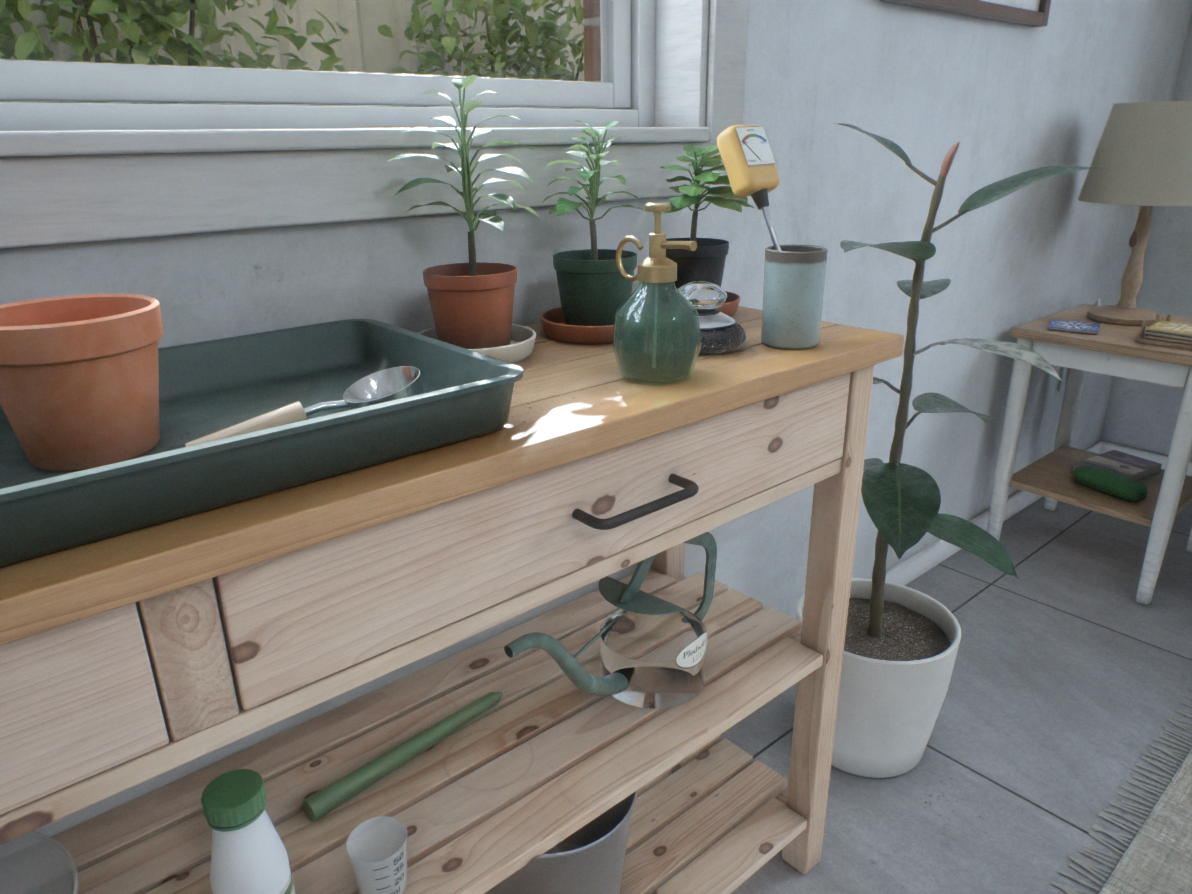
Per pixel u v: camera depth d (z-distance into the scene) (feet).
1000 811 4.077
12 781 1.452
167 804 2.614
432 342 2.316
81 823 2.544
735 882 3.335
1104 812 4.061
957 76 4.874
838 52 4.104
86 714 1.506
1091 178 5.917
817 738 3.471
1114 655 5.276
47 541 1.440
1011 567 4.039
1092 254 6.962
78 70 2.389
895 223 4.845
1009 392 6.189
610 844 2.902
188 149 2.280
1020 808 4.093
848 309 4.754
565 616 3.616
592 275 2.845
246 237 2.507
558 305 3.361
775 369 2.559
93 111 2.403
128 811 2.589
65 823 2.603
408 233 2.850
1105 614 5.725
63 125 2.365
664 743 2.851
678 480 2.381
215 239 2.451
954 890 3.655
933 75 4.707
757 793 3.772
